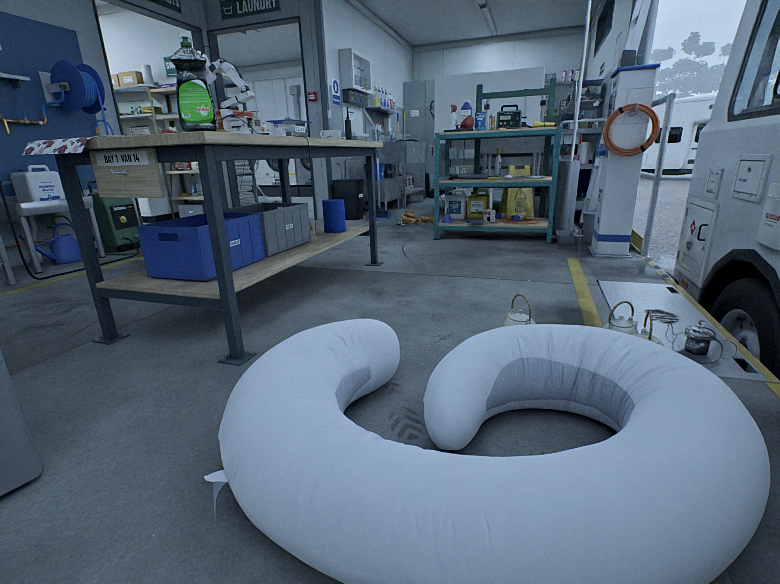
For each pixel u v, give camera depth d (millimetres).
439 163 3446
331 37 4663
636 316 1828
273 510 688
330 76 4709
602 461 649
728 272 2020
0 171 3003
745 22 2118
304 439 729
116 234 3470
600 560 559
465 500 598
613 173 2691
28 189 2933
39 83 3193
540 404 1144
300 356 1032
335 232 2611
